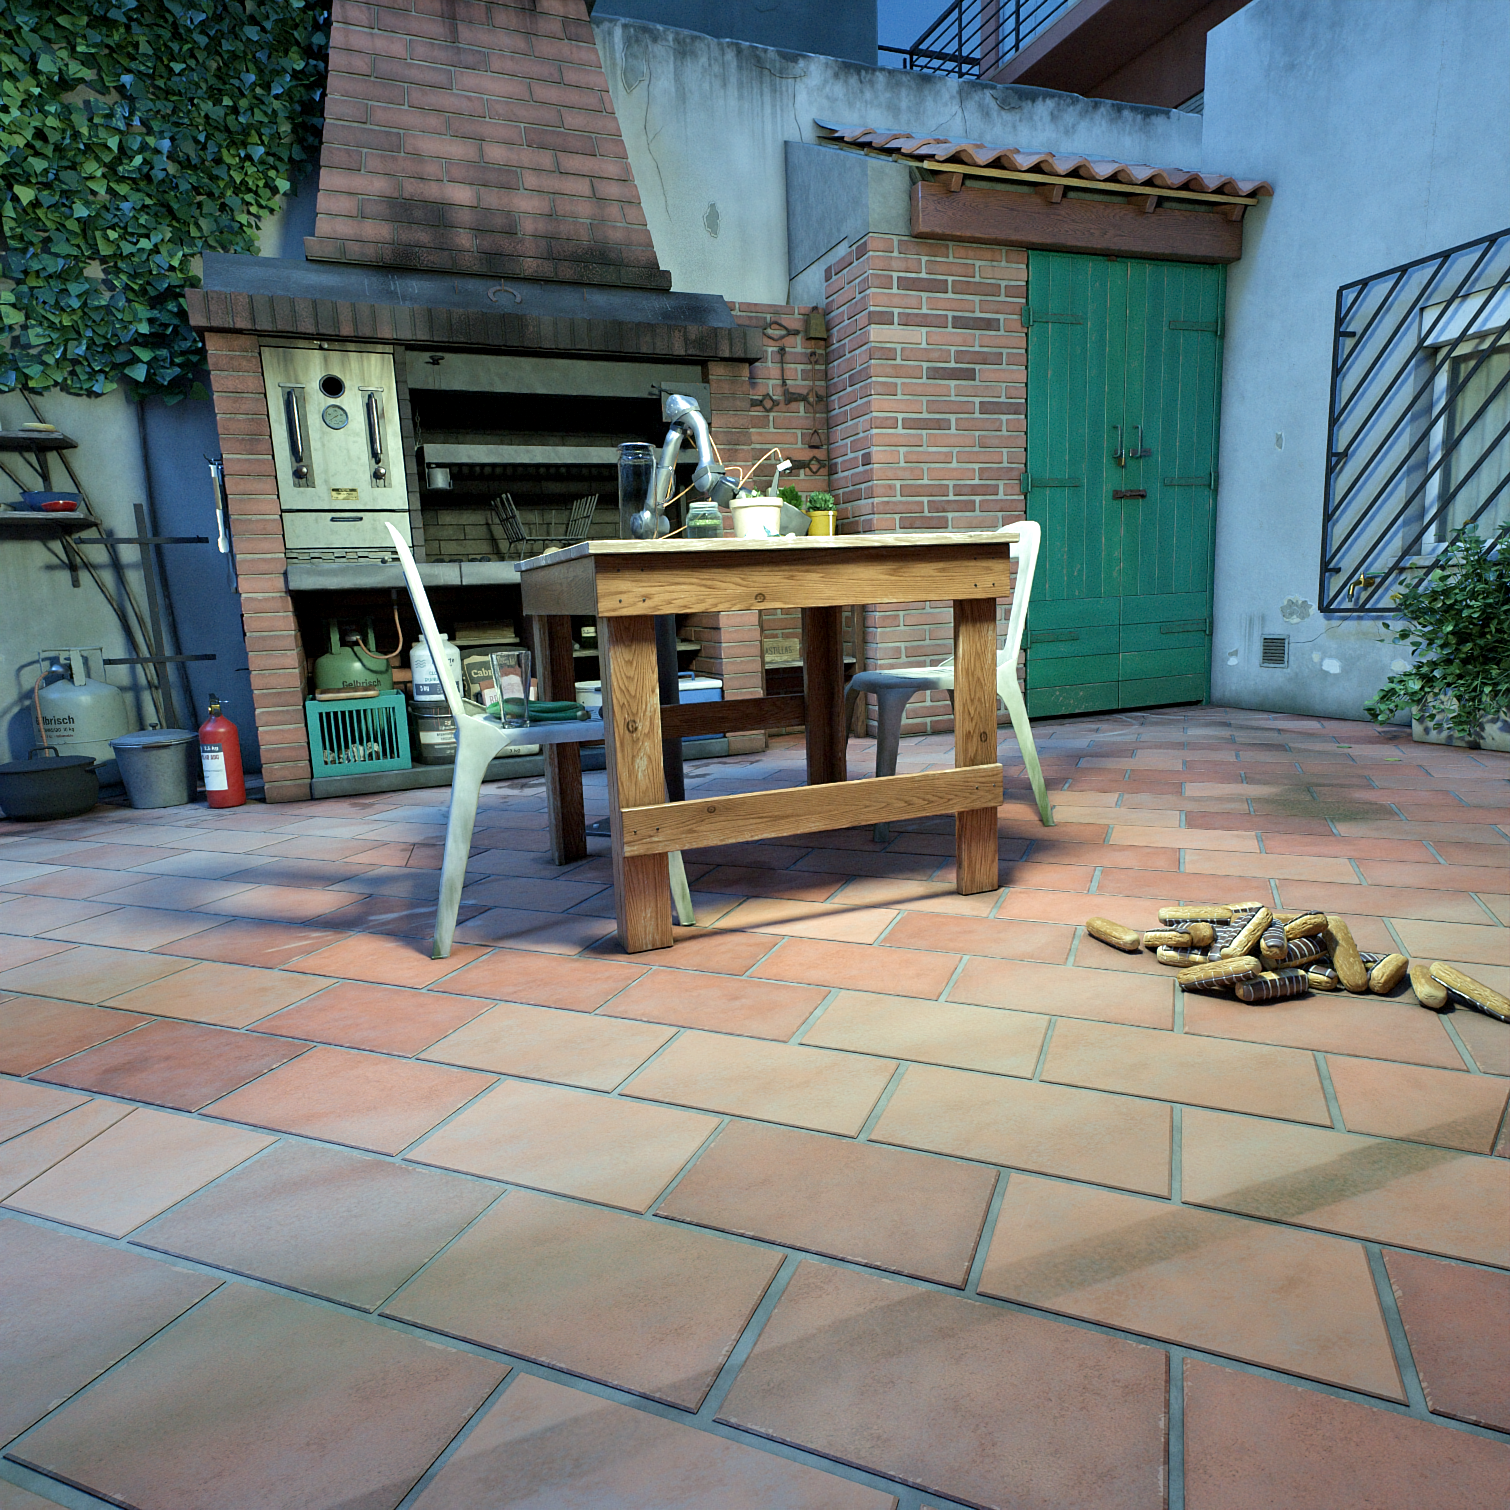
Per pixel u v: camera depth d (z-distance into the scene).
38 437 3.852
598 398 4.358
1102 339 4.815
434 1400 0.894
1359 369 4.449
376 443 3.662
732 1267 1.044
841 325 4.626
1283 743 4.085
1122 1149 1.230
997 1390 0.876
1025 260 4.608
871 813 2.104
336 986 1.875
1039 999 1.674
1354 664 4.589
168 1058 1.608
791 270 5.041
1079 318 4.746
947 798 2.170
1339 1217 1.093
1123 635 5.089
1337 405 4.556
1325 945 1.704
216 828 3.331
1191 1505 0.768
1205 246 4.860
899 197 4.339
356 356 3.655
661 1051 1.547
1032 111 5.463
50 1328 1.017
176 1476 0.837
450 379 3.835
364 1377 0.925
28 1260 1.126
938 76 5.239
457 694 2.332
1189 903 2.134
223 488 3.779
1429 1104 1.314
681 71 4.758
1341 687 4.658
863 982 1.776
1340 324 4.410
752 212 4.966
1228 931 1.721
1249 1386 0.874
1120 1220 1.096
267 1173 1.265
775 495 2.750
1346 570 4.583
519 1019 1.684
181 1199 1.224
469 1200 1.183
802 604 1.985
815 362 4.769
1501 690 3.616
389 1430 0.866
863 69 5.084
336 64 3.797
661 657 2.965
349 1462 0.838
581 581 1.936
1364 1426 0.834
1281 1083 1.375
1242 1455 0.809
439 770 3.900
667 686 2.984
